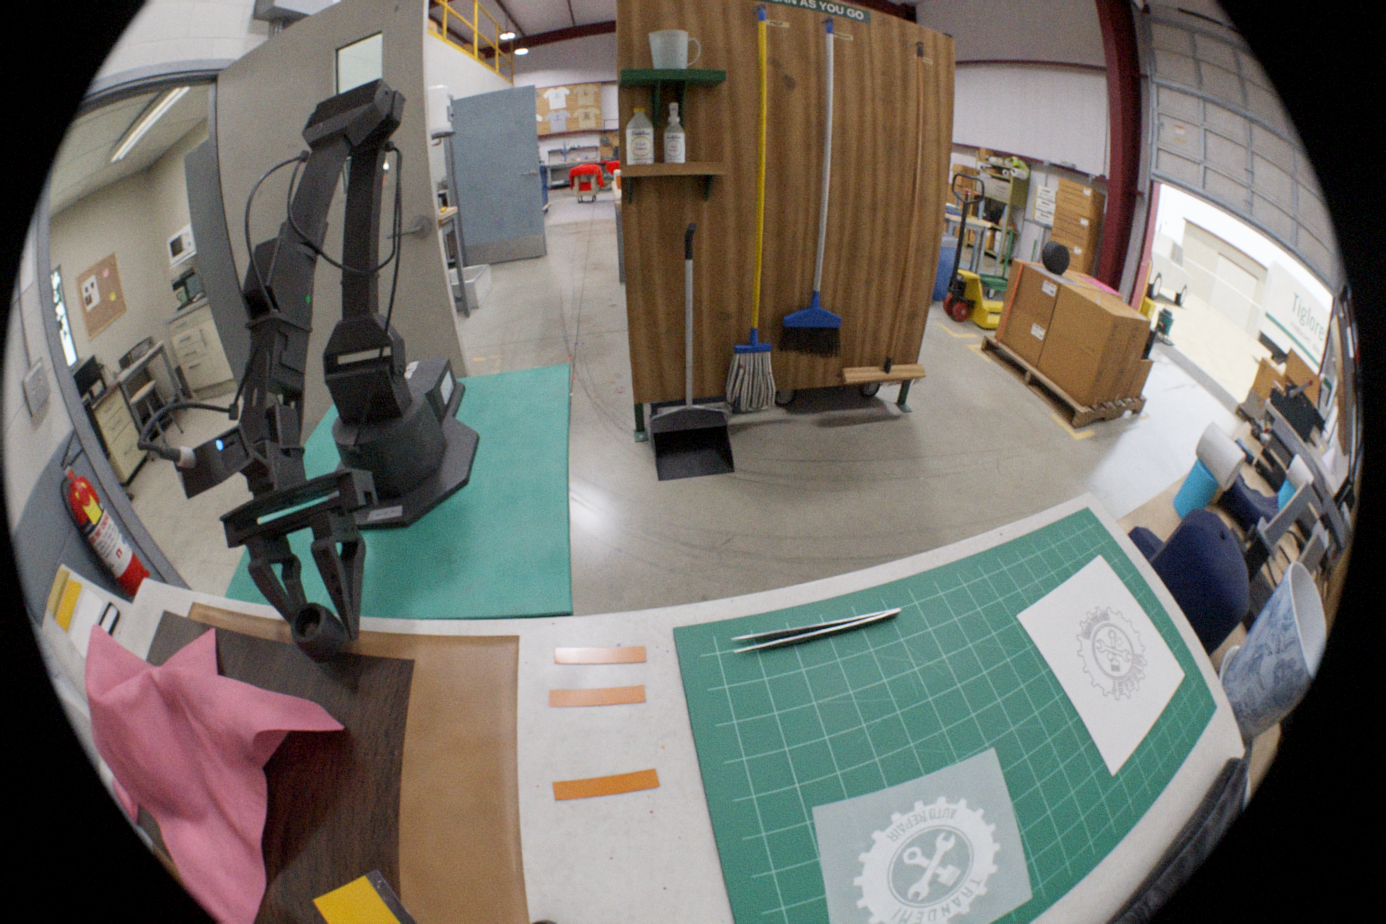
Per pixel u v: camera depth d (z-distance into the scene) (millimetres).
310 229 261
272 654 215
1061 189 3792
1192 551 257
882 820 158
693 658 261
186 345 2085
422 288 1447
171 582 674
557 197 10504
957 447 1872
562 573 365
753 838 161
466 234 4443
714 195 1462
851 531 1502
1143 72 1820
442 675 240
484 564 368
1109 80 2188
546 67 10694
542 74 10813
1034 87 3896
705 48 1142
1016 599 269
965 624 261
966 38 4722
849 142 1389
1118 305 1804
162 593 211
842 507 1601
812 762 197
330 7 687
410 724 205
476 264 4668
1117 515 1385
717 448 1899
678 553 1451
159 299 2023
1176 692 140
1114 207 3090
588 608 1269
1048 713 184
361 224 366
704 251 1577
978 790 157
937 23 5185
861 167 1451
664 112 1265
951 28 4924
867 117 1332
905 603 284
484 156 3991
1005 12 3548
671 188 1426
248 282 216
